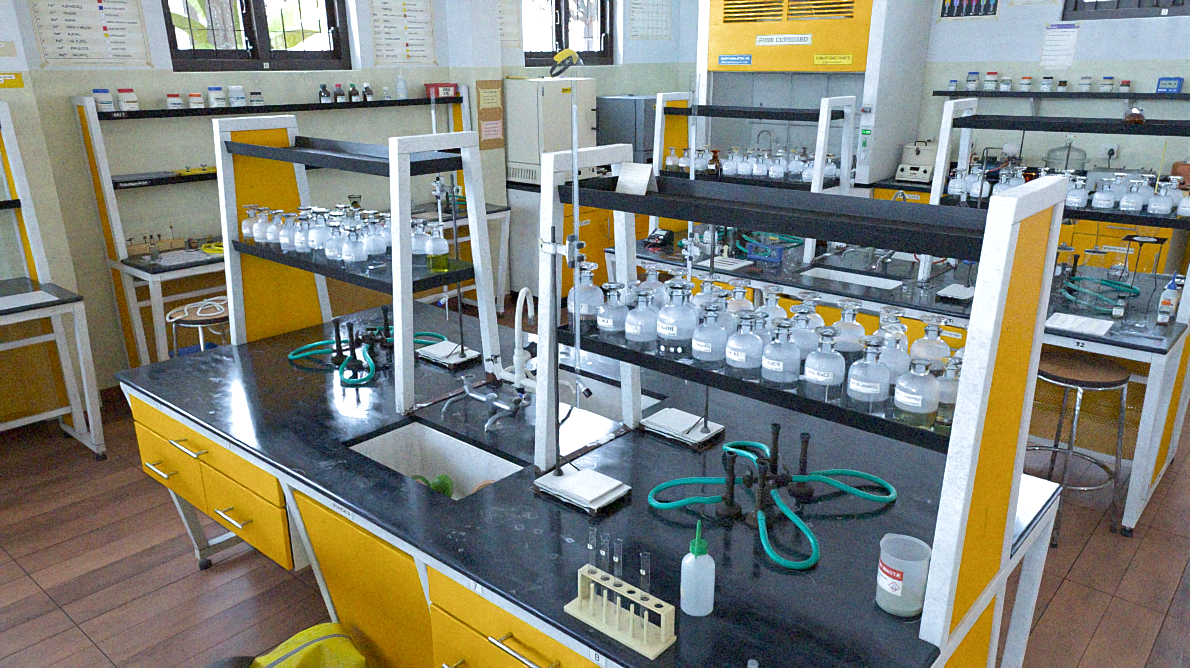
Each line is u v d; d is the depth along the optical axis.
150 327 4.748
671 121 4.728
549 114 5.877
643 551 1.790
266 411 2.502
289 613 2.914
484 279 2.593
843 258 4.074
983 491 1.545
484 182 6.018
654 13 7.403
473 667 1.837
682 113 4.570
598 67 7.014
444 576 1.825
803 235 1.563
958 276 3.951
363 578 2.168
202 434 2.494
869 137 5.988
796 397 1.621
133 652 2.741
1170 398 3.355
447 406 2.353
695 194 1.992
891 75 5.994
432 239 6.086
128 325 4.514
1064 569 3.150
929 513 1.936
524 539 1.836
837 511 1.944
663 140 4.697
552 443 2.108
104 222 4.370
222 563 3.202
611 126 6.880
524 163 6.062
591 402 2.818
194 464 2.596
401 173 2.287
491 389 2.654
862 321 3.720
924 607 1.516
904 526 1.884
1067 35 5.779
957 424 1.419
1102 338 3.101
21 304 3.567
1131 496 3.291
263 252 2.851
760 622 1.569
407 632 2.129
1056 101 5.912
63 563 3.220
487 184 6.043
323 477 2.111
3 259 4.018
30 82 3.902
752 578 1.698
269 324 3.156
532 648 1.676
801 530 1.867
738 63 6.517
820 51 6.076
